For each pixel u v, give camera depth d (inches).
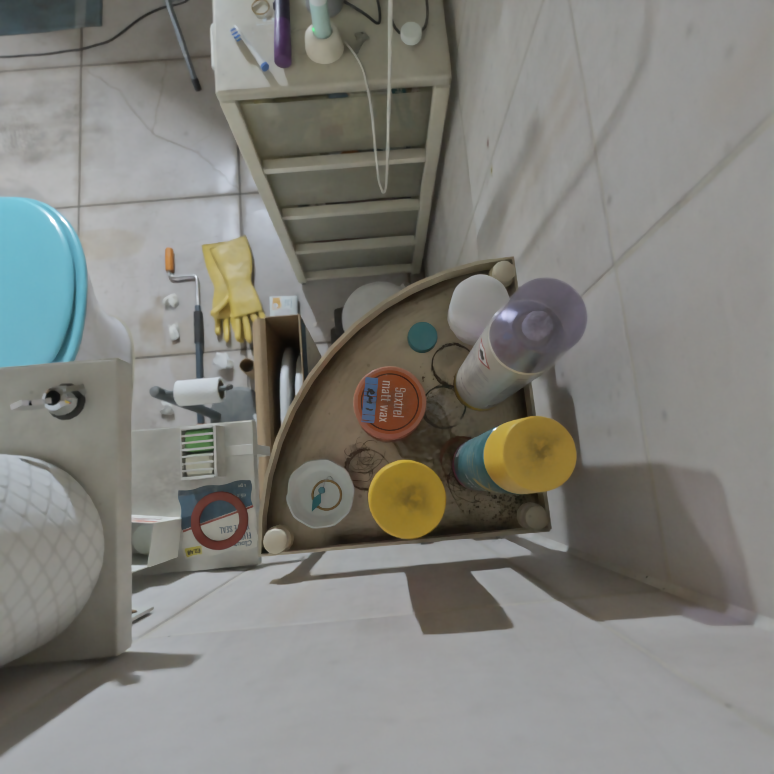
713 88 10.07
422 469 12.08
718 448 10.83
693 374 11.47
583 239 16.67
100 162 67.29
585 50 15.37
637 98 12.79
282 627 12.77
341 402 20.92
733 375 10.18
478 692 7.99
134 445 24.53
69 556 10.24
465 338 20.73
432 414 20.80
